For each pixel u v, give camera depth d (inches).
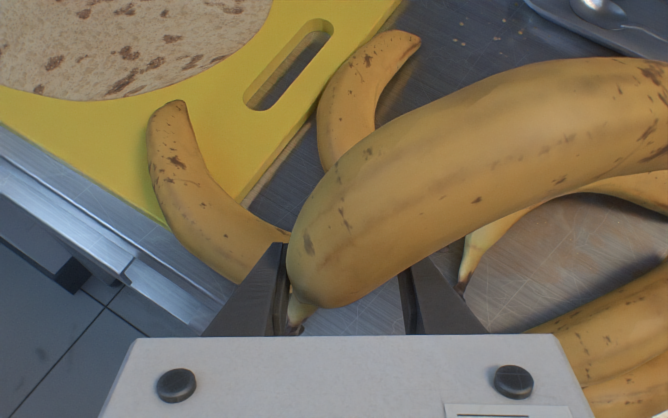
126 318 47.35
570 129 4.83
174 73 14.15
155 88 13.92
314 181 13.51
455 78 15.09
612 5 15.96
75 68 14.11
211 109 13.78
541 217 13.29
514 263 12.74
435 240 5.25
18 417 43.57
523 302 12.33
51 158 13.53
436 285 5.76
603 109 4.89
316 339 3.89
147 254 12.57
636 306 9.25
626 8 16.36
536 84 4.91
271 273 6.00
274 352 3.78
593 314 9.35
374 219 5.03
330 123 12.78
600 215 13.37
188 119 12.56
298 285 5.90
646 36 15.90
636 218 13.37
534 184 5.01
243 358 3.74
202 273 12.37
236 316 5.30
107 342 46.39
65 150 13.10
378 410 3.37
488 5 16.36
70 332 46.65
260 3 15.33
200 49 14.53
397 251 5.21
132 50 14.43
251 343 3.86
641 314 9.17
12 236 38.51
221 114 13.72
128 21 14.87
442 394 3.47
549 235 13.09
